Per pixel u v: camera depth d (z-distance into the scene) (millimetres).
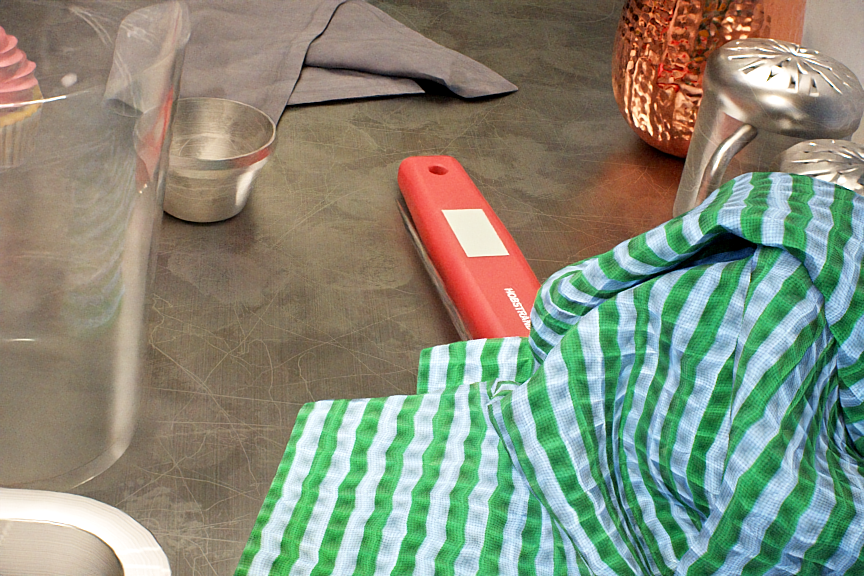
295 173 596
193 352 477
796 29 605
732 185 393
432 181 571
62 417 436
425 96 680
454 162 588
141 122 545
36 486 407
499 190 606
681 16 595
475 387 442
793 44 566
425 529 403
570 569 393
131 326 485
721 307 366
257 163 534
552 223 587
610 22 805
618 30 635
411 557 396
